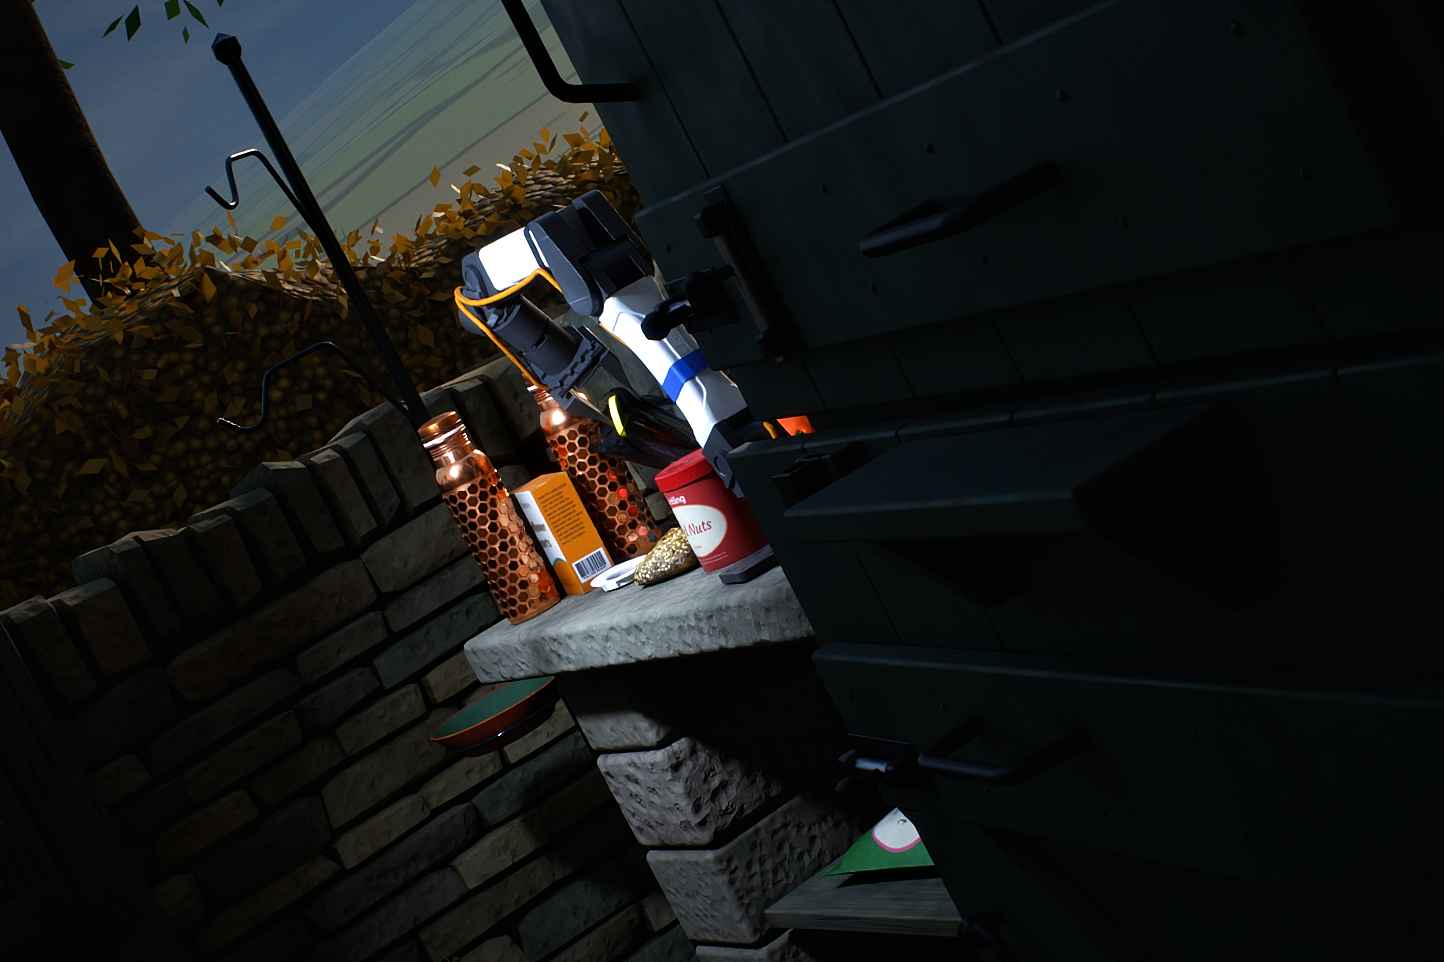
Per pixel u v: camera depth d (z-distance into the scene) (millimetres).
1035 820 1527
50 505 7280
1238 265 1082
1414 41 897
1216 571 1171
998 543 1421
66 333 7961
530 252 2956
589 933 4006
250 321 7615
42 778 3548
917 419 1479
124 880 3585
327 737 3842
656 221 1675
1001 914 1670
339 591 3873
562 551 3236
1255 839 1275
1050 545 1370
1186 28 982
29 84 10586
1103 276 1147
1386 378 1014
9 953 3494
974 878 1682
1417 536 1052
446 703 3957
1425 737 1080
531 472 4075
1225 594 1172
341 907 3806
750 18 1423
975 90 1168
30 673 3680
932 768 1480
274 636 3816
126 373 7446
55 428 7381
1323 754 1168
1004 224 1211
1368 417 1040
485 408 4021
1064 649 1422
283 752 3797
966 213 1135
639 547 3283
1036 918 1616
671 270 1699
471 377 4088
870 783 1687
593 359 3142
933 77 1208
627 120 1698
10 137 10657
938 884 3002
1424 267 961
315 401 7618
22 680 3552
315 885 3792
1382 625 1111
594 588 3249
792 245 1475
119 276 7595
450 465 3254
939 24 1219
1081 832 1472
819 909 3133
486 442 4030
